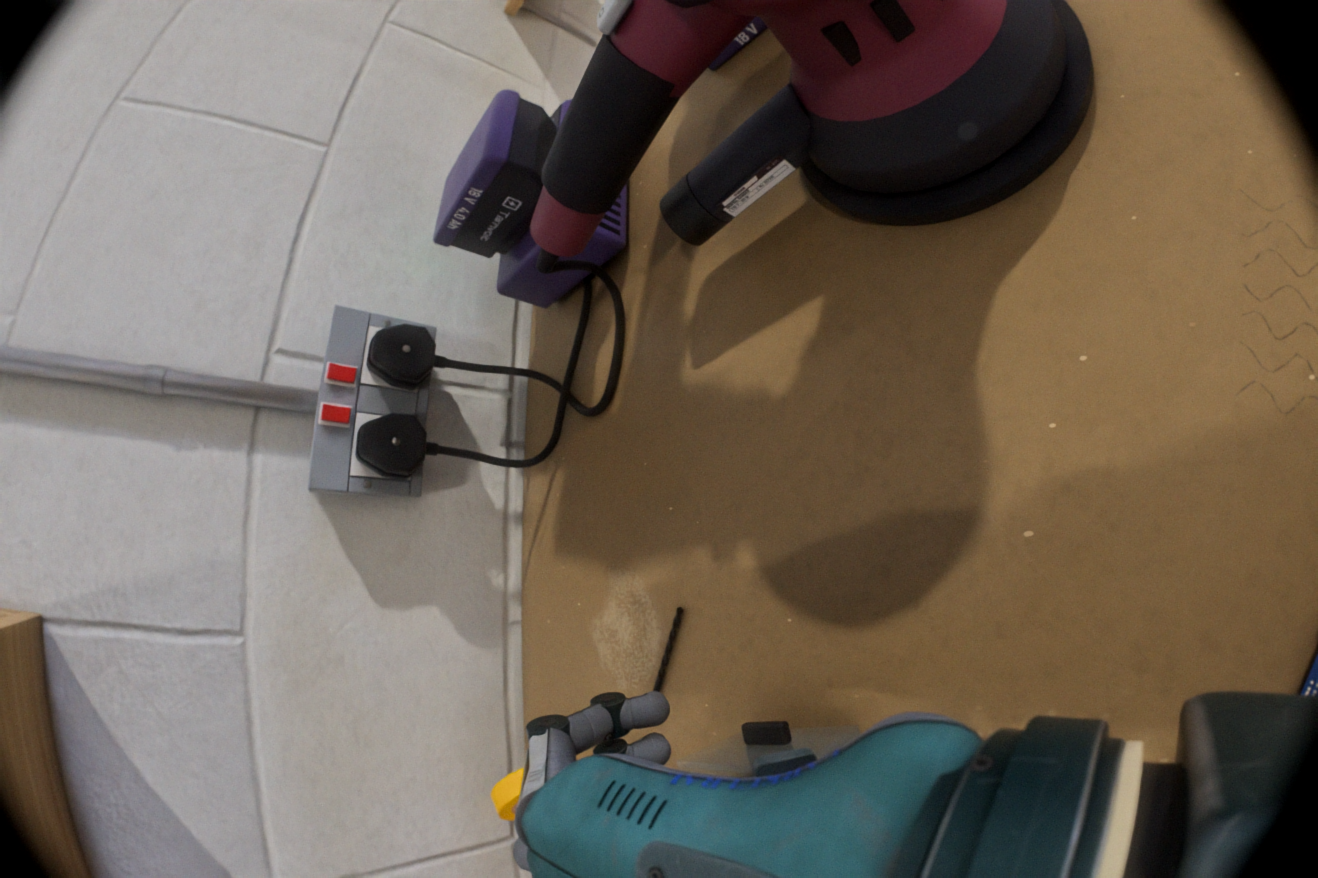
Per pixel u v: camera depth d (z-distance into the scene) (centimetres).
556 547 38.1
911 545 16.6
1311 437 6.0
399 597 36.0
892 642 16.6
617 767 9.6
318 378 34.1
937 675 14.9
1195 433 9.2
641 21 12.9
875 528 17.9
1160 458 10.1
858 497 18.6
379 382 33.3
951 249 16.1
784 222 23.0
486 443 43.2
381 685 33.6
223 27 27.7
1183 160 8.8
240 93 29.8
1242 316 7.9
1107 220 11.3
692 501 26.4
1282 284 6.6
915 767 6.1
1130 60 9.5
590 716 16.1
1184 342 9.5
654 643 27.5
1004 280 14.4
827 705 18.3
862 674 17.3
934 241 16.6
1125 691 9.8
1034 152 12.5
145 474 24.6
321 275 34.9
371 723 32.4
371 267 37.9
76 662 18.8
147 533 24.2
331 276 35.5
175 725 22.7
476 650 39.4
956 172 14.2
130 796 18.7
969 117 12.3
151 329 25.5
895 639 16.5
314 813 27.6
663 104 15.8
